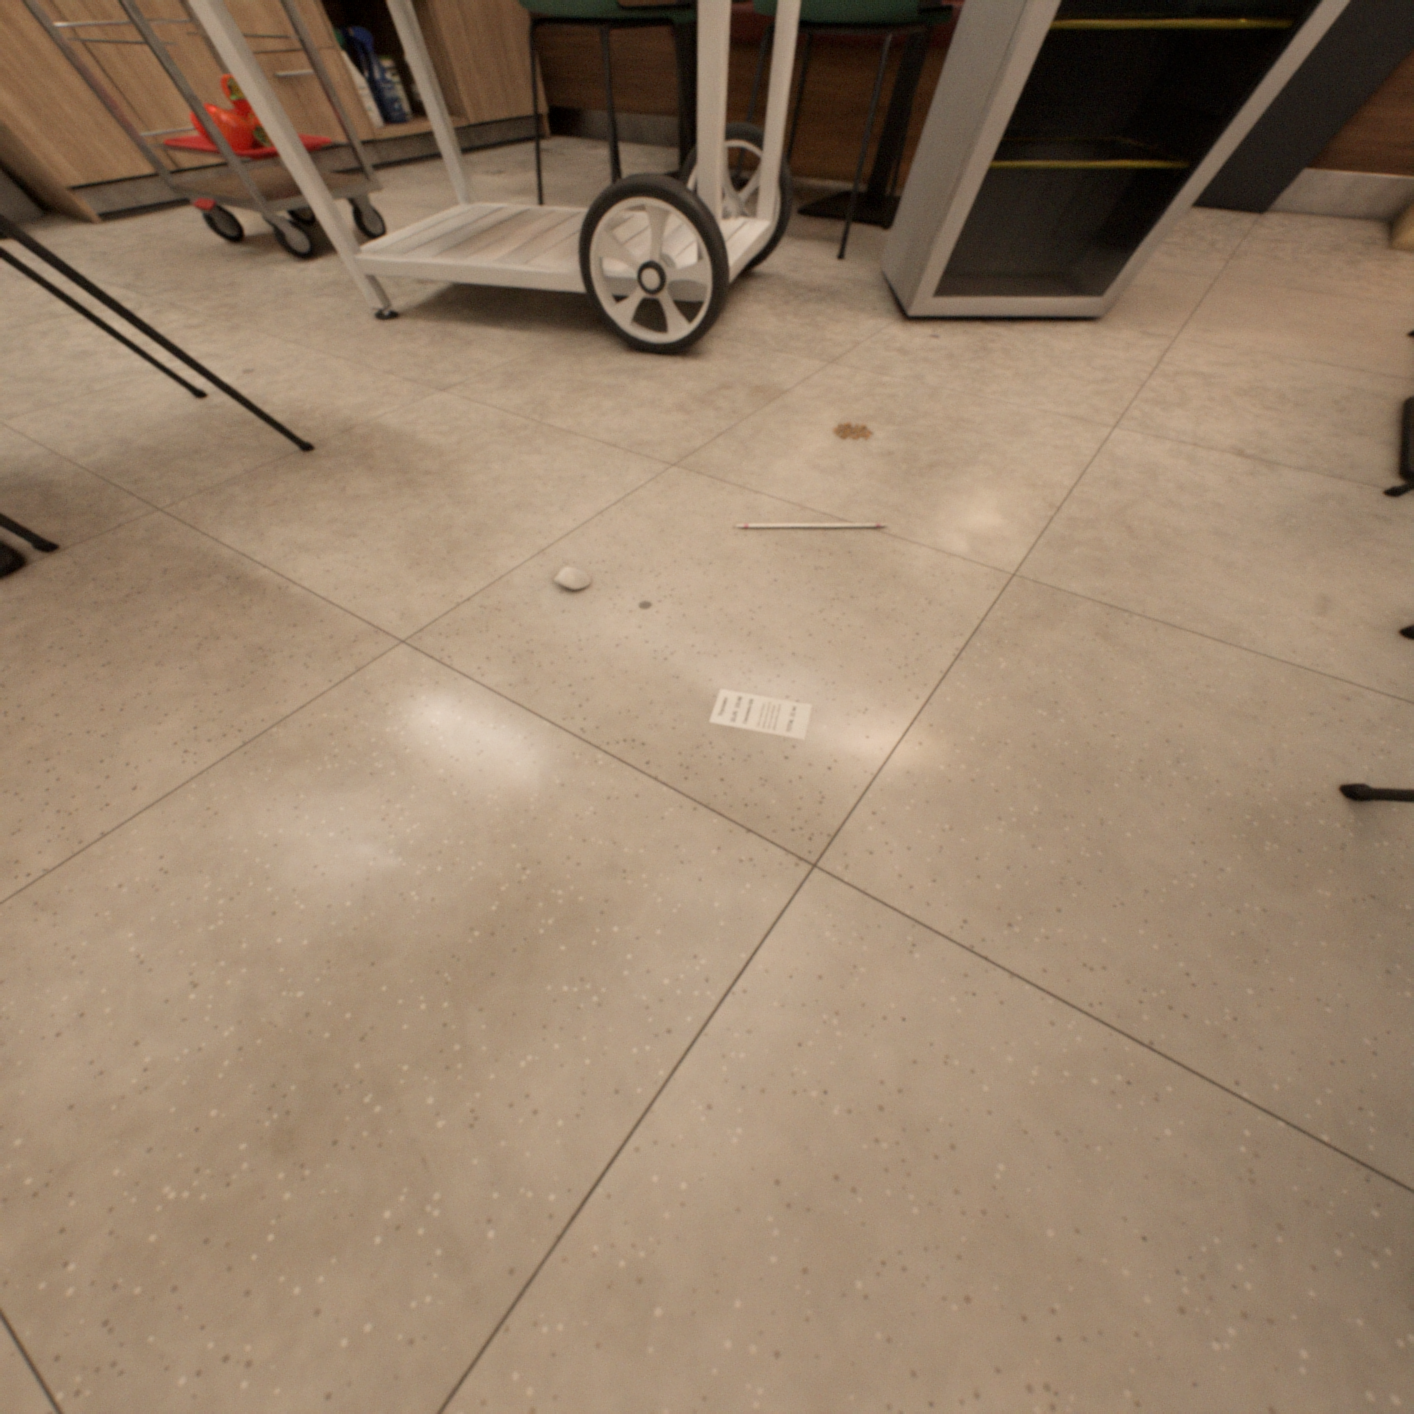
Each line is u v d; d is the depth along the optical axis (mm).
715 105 702
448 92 2111
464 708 532
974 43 862
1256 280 1274
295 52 1704
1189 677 551
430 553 677
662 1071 354
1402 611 607
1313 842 445
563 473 787
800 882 427
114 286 1290
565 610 615
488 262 999
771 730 514
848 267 1347
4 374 998
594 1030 368
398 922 411
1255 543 681
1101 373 977
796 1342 283
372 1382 276
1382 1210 312
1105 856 439
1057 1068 354
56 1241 307
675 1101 344
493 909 416
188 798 475
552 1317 289
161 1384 276
